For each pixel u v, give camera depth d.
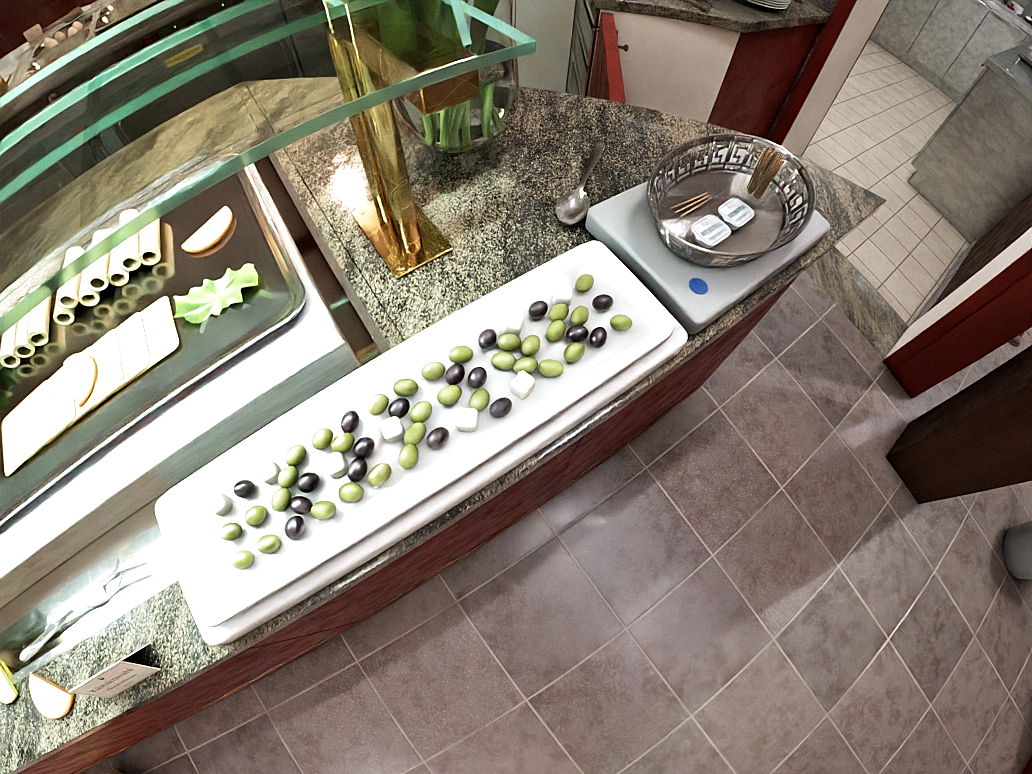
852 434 1.352
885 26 2.695
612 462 1.322
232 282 0.412
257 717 1.000
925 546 1.180
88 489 0.332
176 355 0.388
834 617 1.111
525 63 1.607
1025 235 0.918
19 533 0.309
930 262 1.710
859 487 1.276
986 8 1.896
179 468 0.373
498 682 1.073
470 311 0.413
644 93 1.071
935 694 0.972
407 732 1.010
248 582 0.324
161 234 0.456
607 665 1.090
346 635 1.114
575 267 0.445
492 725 1.024
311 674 1.063
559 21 1.308
